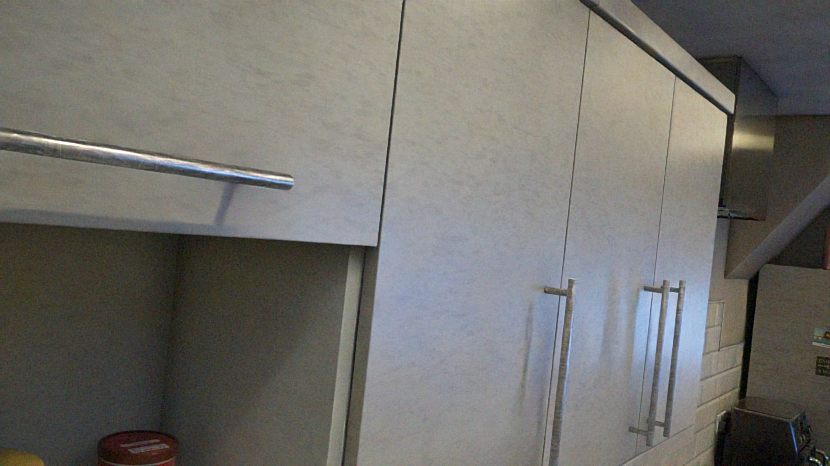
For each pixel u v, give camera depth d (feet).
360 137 2.016
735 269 9.600
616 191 3.579
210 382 2.505
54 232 2.311
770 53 6.631
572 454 3.419
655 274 4.170
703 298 5.050
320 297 2.182
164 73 1.507
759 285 10.720
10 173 1.278
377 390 2.177
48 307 2.316
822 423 10.086
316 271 2.201
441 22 2.277
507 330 2.799
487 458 2.759
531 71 2.775
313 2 1.829
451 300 2.462
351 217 2.015
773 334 10.557
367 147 2.044
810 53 6.503
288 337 2.262
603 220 3.477
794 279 10.427
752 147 7.465
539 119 2.861
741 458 9.525
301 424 2.199
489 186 2.598
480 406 2.682
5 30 1.252
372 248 2.145
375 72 2.044
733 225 9.582
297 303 2.246
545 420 3.146
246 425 2.366
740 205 7.262
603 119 3.372
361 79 1.999
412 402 2.329
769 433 9.338
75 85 1.358
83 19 1.360
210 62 1.596
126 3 1.426
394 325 2.217
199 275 2.588
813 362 10.205
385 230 2.141
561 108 3.010
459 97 2.395
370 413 2.159
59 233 2.324
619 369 3.829
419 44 2.196
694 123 4.526
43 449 2.343
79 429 2.436
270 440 2.285
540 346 3.044
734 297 10.197
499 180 2.651
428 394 2.399
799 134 9.146
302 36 1.809
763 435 9.380
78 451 2.440
